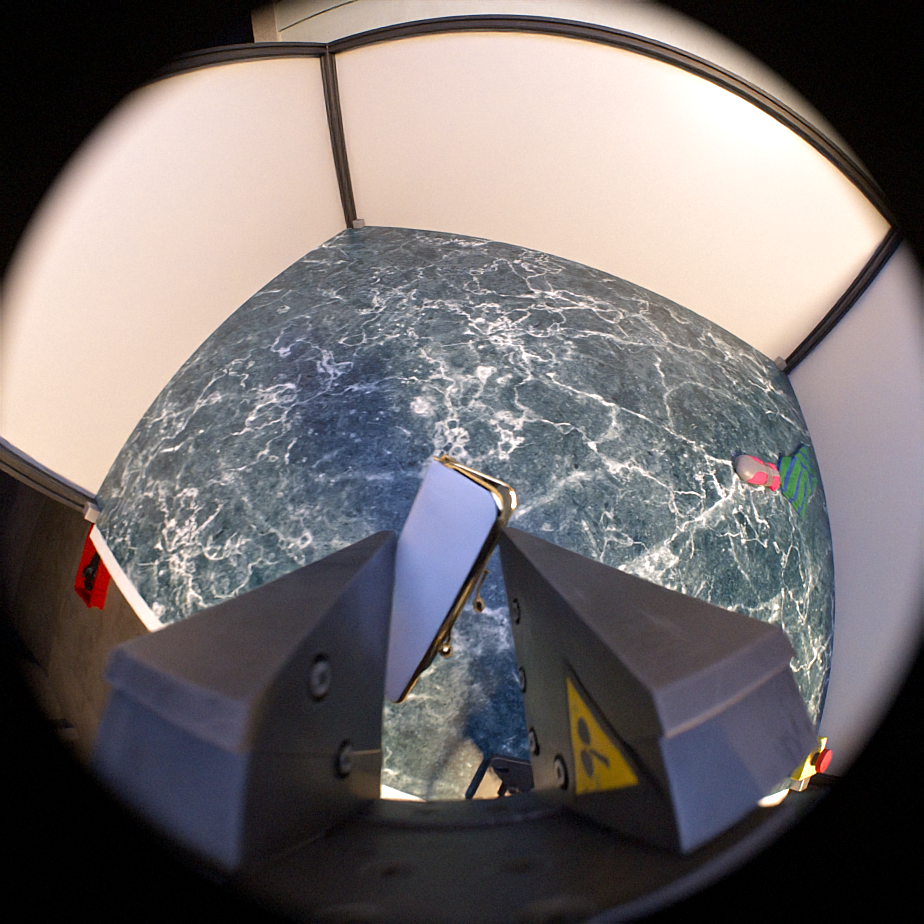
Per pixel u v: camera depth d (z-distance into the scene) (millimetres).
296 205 523
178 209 267
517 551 81
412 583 94
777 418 448
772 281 406
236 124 241
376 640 67
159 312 343
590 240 586
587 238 584
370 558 70
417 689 242
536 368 445
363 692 50
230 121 225
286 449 362
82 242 129
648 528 330
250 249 479
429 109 391
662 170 359
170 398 402
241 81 167
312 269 599
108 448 314
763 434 420
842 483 312
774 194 248
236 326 495
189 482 329
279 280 581
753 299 476
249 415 386
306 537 310
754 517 337
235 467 345
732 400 454
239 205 384
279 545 302
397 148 499
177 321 392
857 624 174
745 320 533
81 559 807
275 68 192
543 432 389
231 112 210
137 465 333
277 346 459
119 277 229
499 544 111
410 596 94
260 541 302
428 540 93
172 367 421
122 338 286
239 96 193
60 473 211
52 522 919
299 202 525
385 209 677
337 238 696
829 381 376
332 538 312
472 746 213
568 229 584
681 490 356
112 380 292
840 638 199
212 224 355
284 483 339
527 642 66
